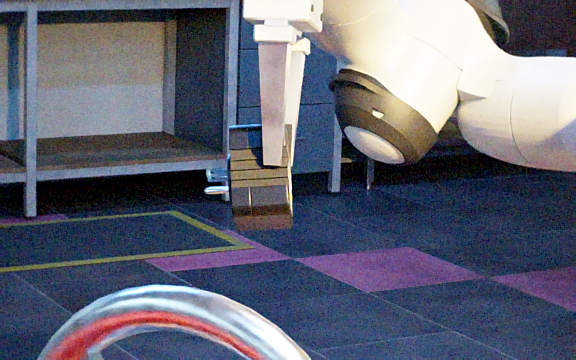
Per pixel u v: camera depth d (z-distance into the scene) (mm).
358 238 5952
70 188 6709
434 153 7813
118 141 6684
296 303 5004
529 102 1481
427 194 6846
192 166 6398
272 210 1129
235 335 484
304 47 1197
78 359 515
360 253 5711
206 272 5359
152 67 6953
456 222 6293
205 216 6247
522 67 1517
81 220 6074
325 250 5740
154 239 5792
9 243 5645
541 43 7244
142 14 6884
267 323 487
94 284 5145
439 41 1540
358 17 1470
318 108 6637
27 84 5969
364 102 1522
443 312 4954
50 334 4563
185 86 6858
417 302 5064
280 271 5408
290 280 5291
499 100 1515
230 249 5684
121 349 4446
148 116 6985
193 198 6589
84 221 6050
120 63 6871
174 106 6961
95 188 6728
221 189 1159
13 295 4969
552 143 1465
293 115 1199
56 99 6747
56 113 6759
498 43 1612
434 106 1536
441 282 5330
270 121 1125
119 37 6847
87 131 6847
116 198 6535
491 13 1567
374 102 1519
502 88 1517
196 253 5613
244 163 1138
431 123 1540
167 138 6803
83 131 6838
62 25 6702
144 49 6918
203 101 6711
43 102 6719
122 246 5665
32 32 5942
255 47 6434
